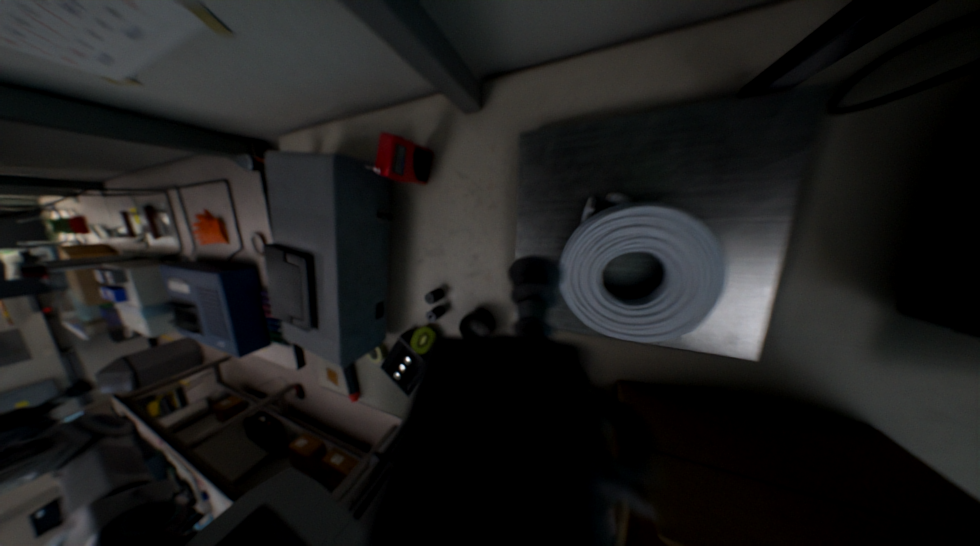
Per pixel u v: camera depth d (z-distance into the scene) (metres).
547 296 0.095
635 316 0.286
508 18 0.292
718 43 0.283
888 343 0.276
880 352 0.280
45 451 0.423
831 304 0.288
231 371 3.315
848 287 0.280
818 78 0.259
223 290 0.721
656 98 0.315
